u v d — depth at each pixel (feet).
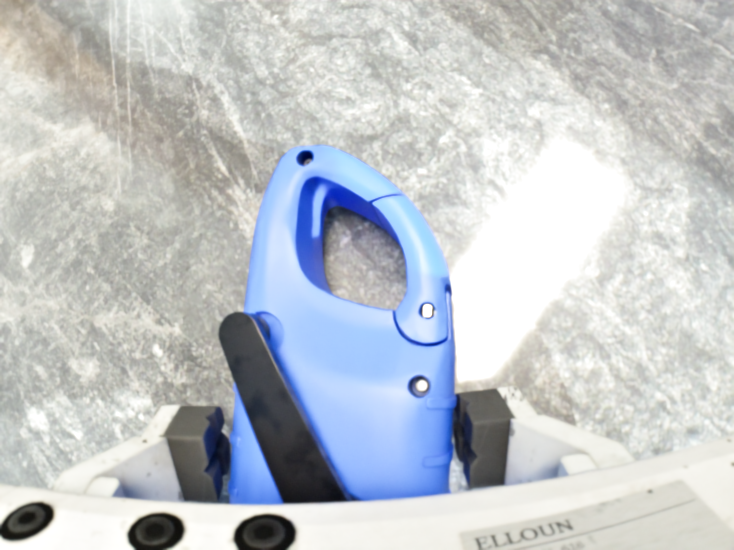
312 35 0.534
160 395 0.469
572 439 0.276
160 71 0.573
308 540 0.177
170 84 0.562
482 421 0.316
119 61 0.598
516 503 0.192
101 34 0.626
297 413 0.297
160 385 0.472
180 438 0.306
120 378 0.483
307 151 0.389
